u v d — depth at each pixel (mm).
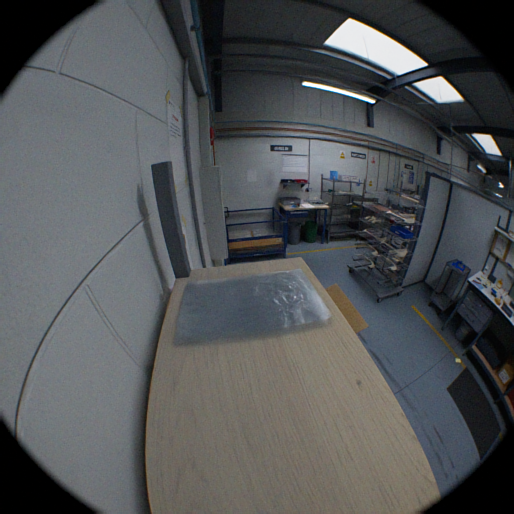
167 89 368
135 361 205
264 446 114
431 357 1476
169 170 269
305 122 3420
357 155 3938
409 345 1736
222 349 221
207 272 378
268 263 402
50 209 91
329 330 240
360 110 3430
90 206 154
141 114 253
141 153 285
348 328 239
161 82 310
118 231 221
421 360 1496
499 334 923
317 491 63
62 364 79
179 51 373
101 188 174
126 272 236
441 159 4210
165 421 129
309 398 158
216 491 66
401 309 2303
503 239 983
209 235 1327
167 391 162
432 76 1190
